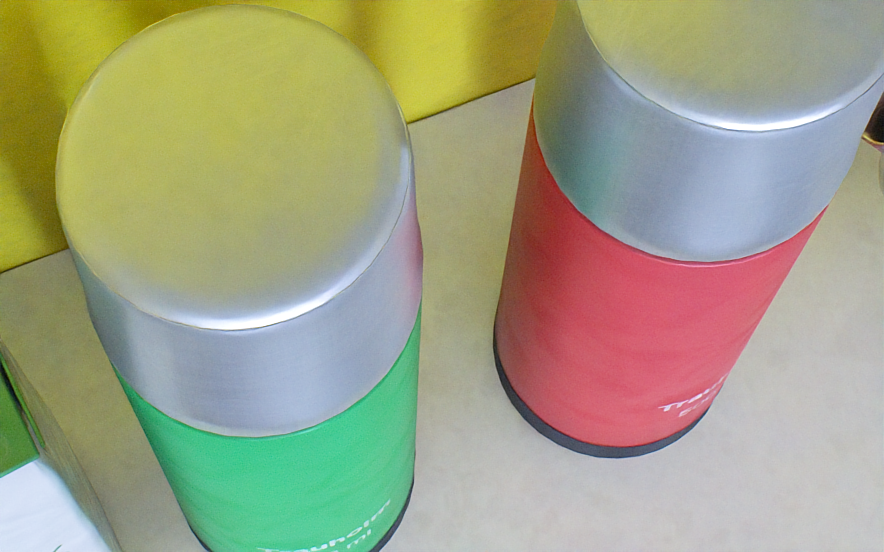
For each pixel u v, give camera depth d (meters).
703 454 0.590
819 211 0.418
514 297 0.524
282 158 0.351
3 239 0.594
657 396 0.521
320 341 0.359
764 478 0.587
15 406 0.400
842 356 0.603
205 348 0.351
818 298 0.611
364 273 0.348
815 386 0.599
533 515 0.582
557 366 0.523
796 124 0.359
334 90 0.358
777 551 0.578
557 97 0.402
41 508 0.425
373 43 0.571
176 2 0.501
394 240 0.353
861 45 0.362
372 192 0.350
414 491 0.586
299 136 0.353
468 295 0.612
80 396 0.598
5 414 0.399
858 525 0.581
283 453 0.417
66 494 0.429
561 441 0.582
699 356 0.491
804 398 0.598
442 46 0.593
